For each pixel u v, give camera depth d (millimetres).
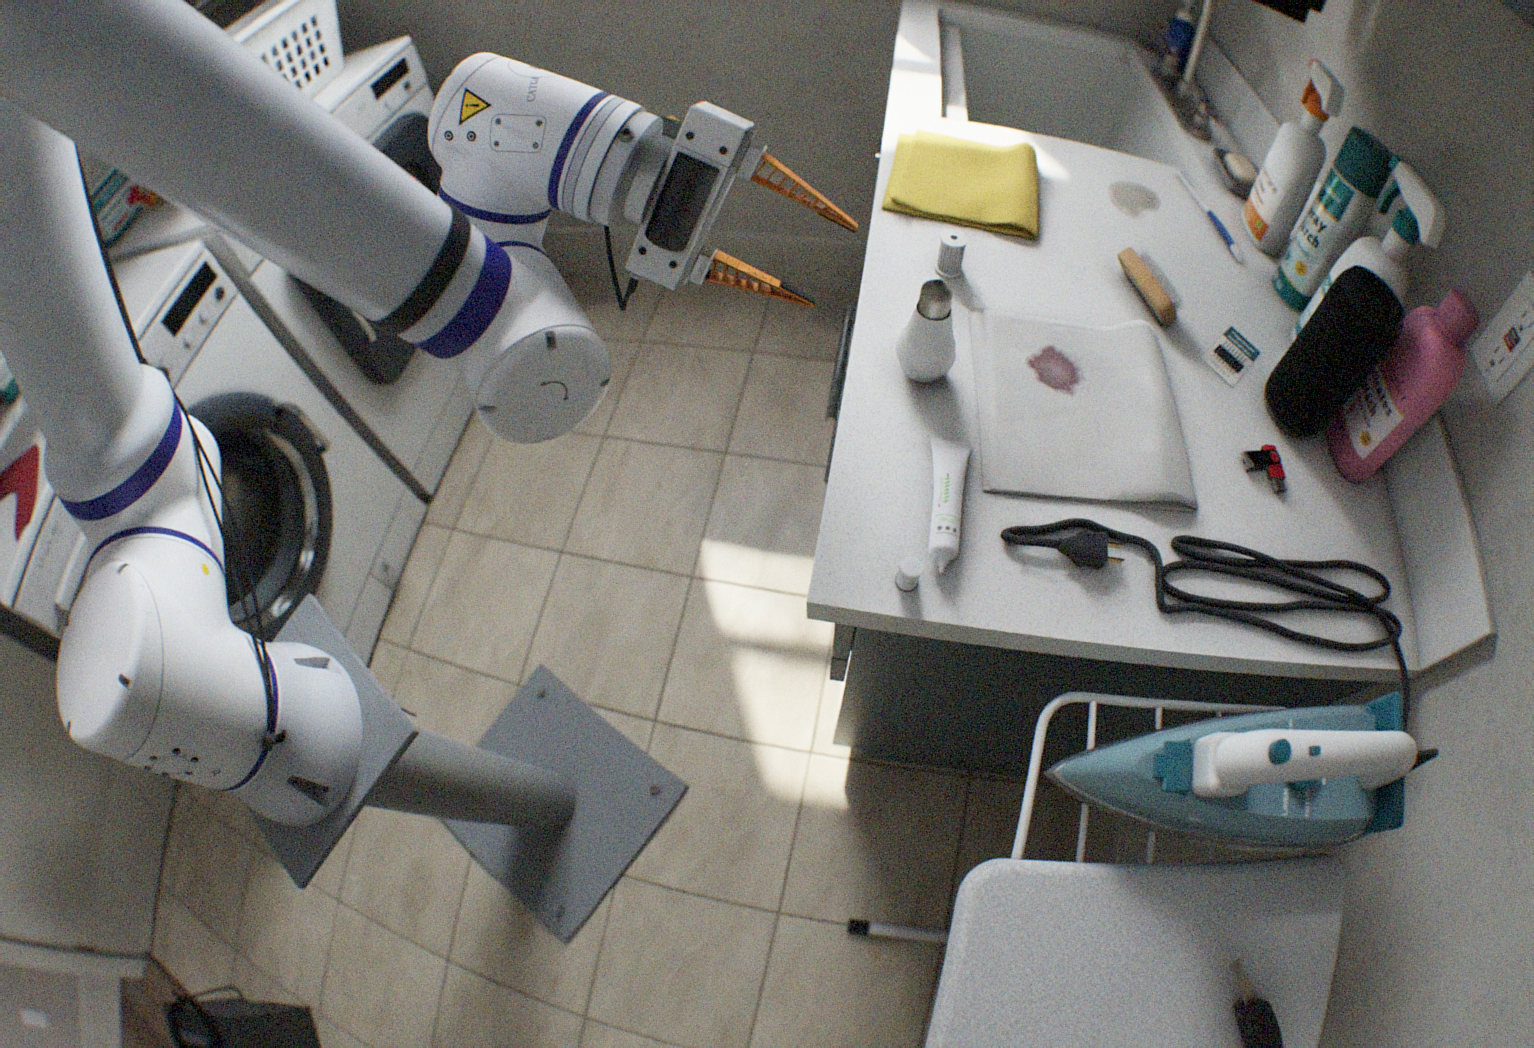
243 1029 705
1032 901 352
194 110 170
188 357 774
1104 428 507
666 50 1280
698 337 1811
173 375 748
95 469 318
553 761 1258
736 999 1013
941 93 880
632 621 1417
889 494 496
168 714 319
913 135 730
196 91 166
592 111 395
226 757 380
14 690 679
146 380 373
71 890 711
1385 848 351
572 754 1265
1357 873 377
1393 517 441
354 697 554
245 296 928
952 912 1070
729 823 1193
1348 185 422
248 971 970
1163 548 455
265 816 464
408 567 1517
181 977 916
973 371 549
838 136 1422
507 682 1362
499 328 378
